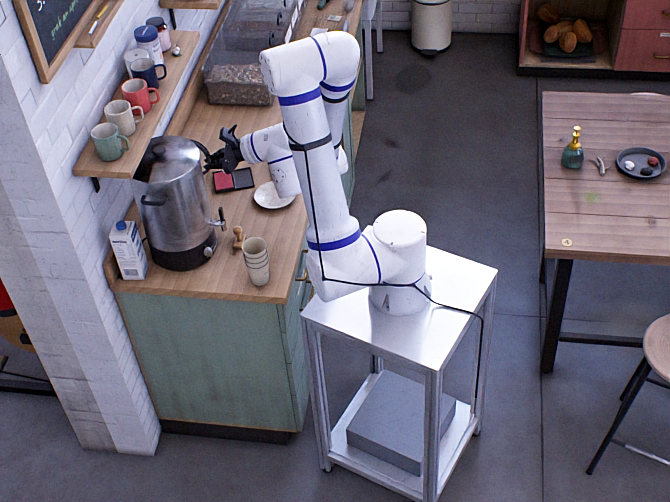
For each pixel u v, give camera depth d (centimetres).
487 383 361.5
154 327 305.4
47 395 371.3
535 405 352.4
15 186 250.0
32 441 355.8
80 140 264.1
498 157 464.0
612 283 395.9
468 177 454.1
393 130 486.4
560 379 360.6
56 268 273.3
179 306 294.9
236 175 326.2
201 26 370.7
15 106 228.6
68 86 254.2
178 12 341.7
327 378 368.6
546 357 355.2
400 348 260.9
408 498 326.9
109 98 282.8
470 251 416.0
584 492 324.0
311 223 249.5
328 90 245.5
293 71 229.6
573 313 385.0
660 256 284.1
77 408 330.5
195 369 319.5
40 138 240.1
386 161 467.6
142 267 289.0
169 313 298.5
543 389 357.6
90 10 259.5
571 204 303.8
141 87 276.7
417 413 323.7
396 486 315.4
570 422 345.7
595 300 389.5
